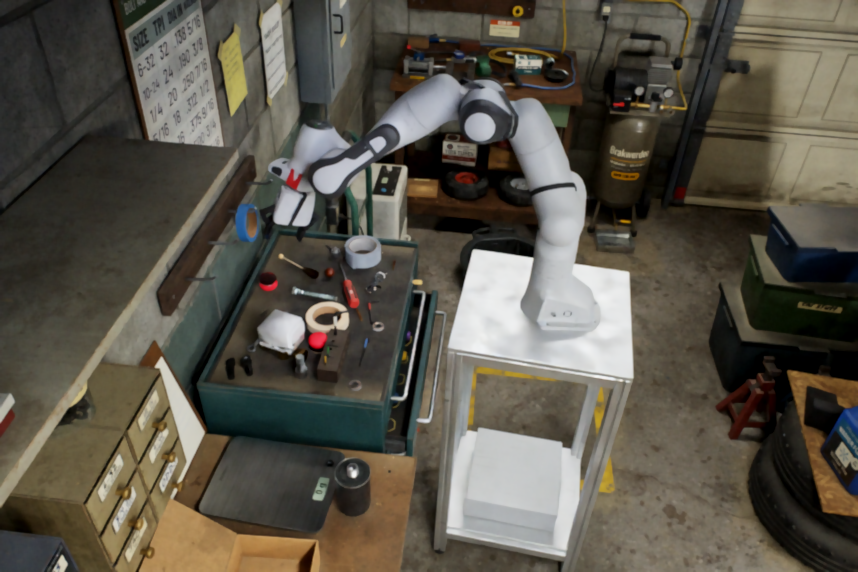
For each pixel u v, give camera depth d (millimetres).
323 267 2106
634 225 4000
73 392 778
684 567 2436
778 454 2495
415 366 2087
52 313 864
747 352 2922
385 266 2122
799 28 3640
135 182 1111
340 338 1807
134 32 1344
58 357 806
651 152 3778
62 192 1079
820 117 3916
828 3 3549
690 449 2840
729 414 2995
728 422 2960
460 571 2392
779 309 2832
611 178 3837
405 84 3386
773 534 2498
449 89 1594
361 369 1781
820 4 3556
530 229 4042
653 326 3422
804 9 3578
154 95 1447
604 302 1998
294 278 2059
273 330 1712
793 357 2917
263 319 1914
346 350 1821
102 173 1128
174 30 1508
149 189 1096
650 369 3189
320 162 1671
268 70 2164
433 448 2793
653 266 3808
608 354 1831
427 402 2981
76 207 1049
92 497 1041
